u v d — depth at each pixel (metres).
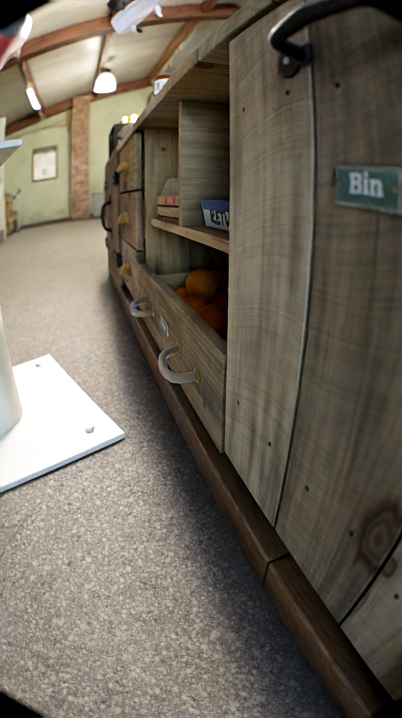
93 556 0.407
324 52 0.152
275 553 0.357
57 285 1.727
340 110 0.163
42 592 0.340
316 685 0.236
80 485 0.529
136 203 0.872
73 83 5.479
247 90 0.253
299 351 0.265
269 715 0.208
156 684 0.248
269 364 0.314
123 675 0.254
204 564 0.408
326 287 0.222
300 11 0.104
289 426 0.294
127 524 0.465
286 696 0.229
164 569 0.399
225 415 0.444
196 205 0.621
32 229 6.742
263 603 0.351
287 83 0.199
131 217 0.962
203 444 0.539
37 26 2.418
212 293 0.850
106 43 3.691
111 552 0.417
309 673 0.253
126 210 1.051
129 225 1.016
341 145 0.174
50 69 4.171
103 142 7.461
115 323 1.189
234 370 0.395
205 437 0.554
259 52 0.216
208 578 0.388
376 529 0.194
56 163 7.232
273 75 0.211
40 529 0.436
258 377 0.339
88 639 0.291
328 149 0.186
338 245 0.202
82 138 6.954
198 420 0.595
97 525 0.458
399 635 0.158
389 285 0.168
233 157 0.309
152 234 0.900
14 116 5.804
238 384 0.389
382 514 0.189
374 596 0.191
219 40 0.266
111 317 1.245
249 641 0.303
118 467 0.574
